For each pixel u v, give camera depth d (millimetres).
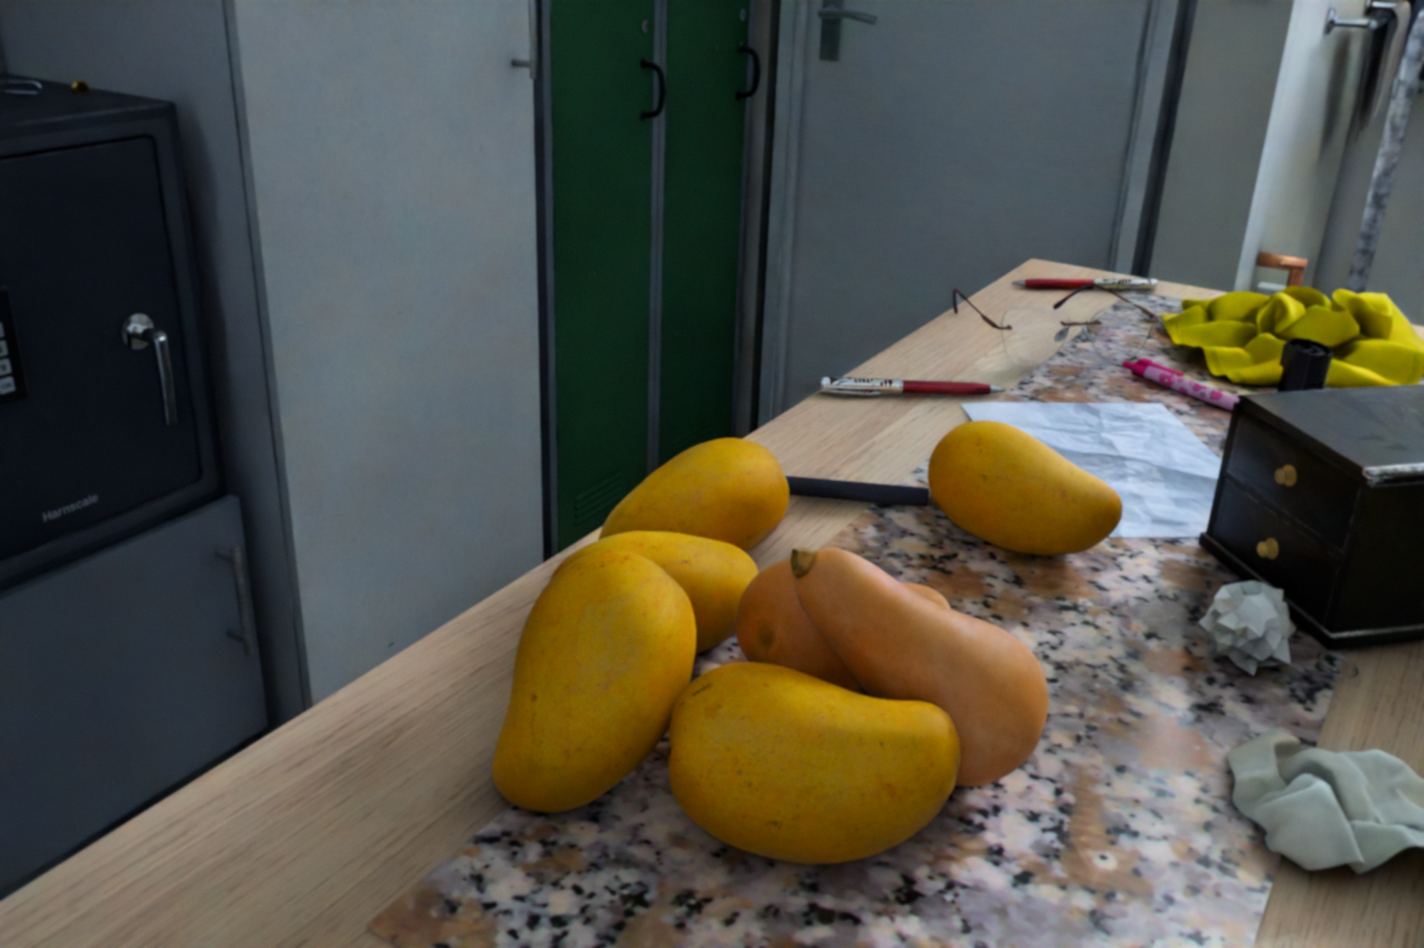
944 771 466
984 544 727
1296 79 2251
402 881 472
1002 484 693
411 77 1743
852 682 550
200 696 1773
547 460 2296
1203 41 2133
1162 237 2273
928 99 2443
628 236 2330
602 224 2252
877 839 461
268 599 1846
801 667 543
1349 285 2282
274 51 1545
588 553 580
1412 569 629
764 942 447
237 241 1618
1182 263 2270
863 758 459
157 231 1551
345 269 1727
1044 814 515
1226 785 536
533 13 1857
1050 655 623
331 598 1860
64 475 1525
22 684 1532
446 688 585
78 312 1489
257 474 1760
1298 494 651
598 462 2429
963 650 502
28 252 1420
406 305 1843
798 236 2690
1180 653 629
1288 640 643
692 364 2639
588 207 2205
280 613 1842
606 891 467
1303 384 931
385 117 1721
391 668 598
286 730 552
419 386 1908
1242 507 696
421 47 1746
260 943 442
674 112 2358
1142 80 2200
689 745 470
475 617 641
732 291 2707
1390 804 515
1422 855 504
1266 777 523
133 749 1697
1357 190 3176
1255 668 605
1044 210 2396
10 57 1741
